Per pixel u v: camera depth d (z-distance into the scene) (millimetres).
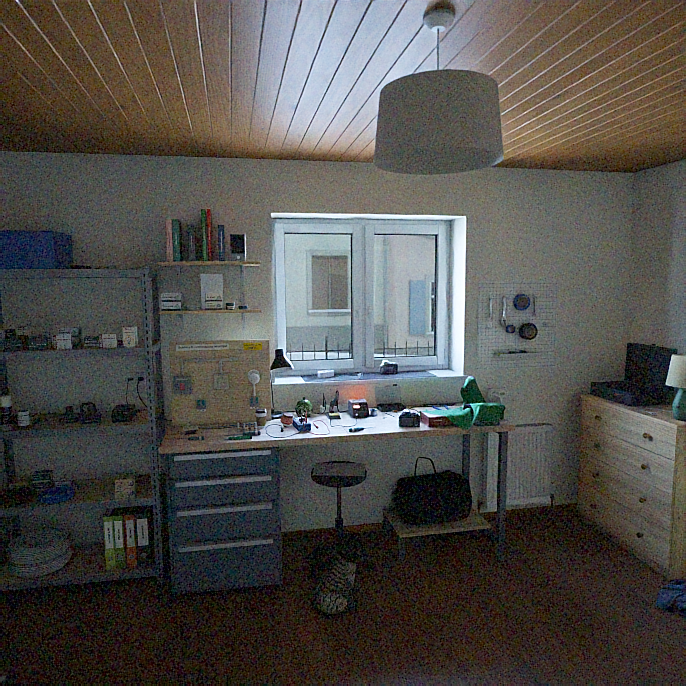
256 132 2741
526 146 3067
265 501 2959
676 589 2854
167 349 3347
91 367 3272
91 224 3182
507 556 3375
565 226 3774
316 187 3412
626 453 3359
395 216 3620
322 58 1841
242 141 2912
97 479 3313
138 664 2435
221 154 3200
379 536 3662
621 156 3322
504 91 2174
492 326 3728
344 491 3677
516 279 3747
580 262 3828
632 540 3326
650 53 1809
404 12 1528
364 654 2493
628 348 3802
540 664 2412
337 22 1585
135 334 2945
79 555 3228
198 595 2980
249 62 1868
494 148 1465
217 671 2389
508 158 3365
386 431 3035
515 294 3734
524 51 1794
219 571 2953
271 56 1820
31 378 3213
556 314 3813
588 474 3731
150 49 1753
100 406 3308
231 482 2876
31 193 3101
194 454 2832
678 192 3453
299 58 1839
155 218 3247
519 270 3744
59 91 2121
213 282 3268
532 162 3482
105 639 2609
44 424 2979
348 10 1515
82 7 1478
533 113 2462
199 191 3279
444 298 3907
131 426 2957
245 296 3403
